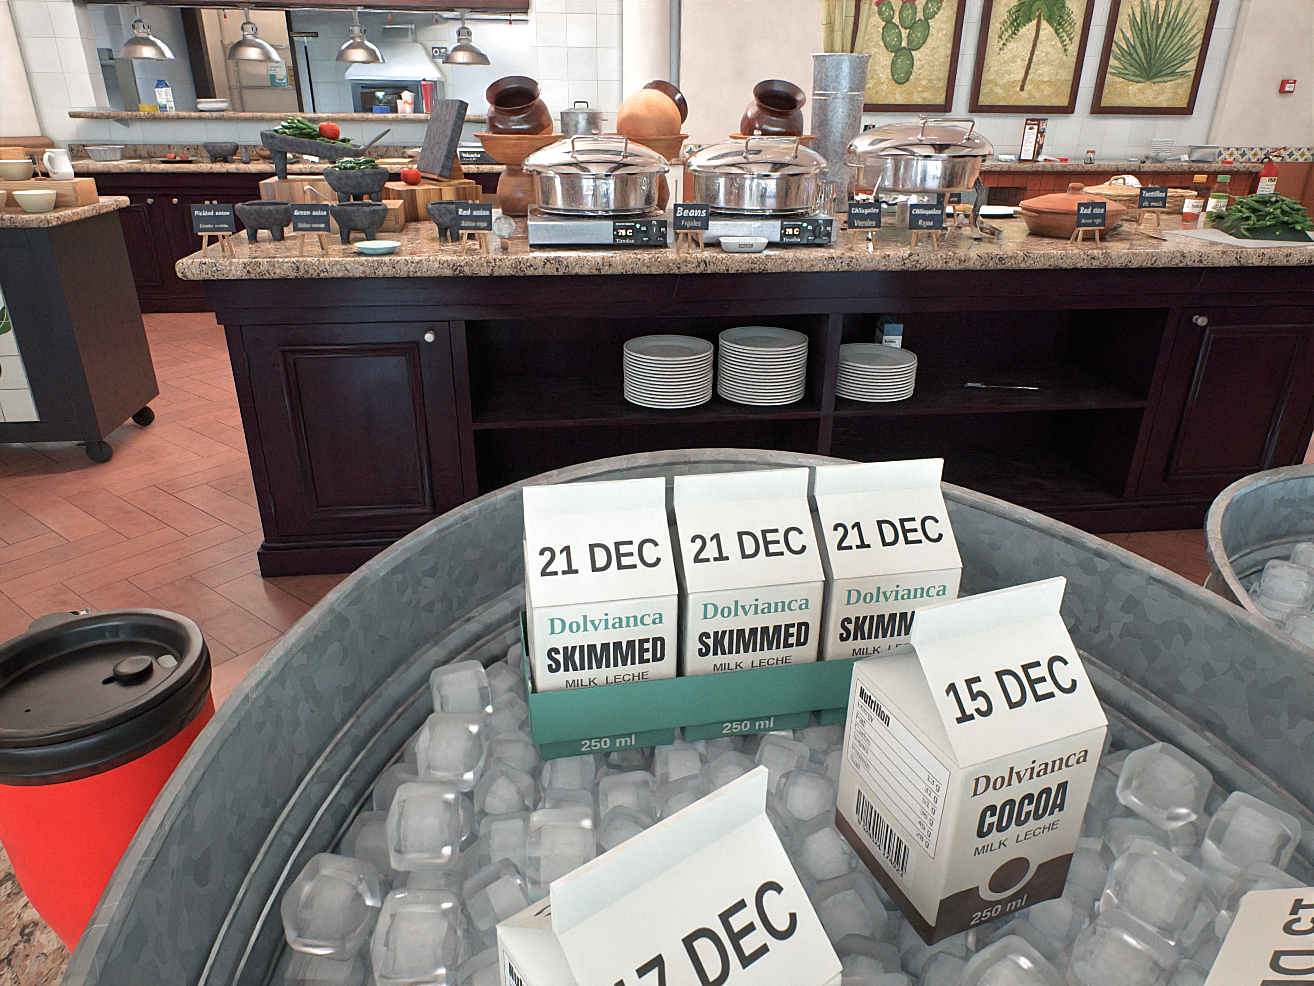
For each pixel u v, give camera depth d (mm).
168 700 343
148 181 5384
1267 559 552
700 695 352
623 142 2467
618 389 2825
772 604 345
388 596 378
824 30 3052
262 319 2320
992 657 267
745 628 346
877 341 2962
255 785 291
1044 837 277
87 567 2653
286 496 2537
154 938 228
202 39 8756
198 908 252
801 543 351
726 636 346
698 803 186
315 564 2612
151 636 390
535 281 2357
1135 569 380
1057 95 6481
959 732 254
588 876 170
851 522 357
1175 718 370
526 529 337
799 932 191
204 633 2336
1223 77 6593
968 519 445
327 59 8933
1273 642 328
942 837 262
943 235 2737
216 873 264
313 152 2827
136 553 2737
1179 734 367
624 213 2466
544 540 336
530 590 336
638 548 340
